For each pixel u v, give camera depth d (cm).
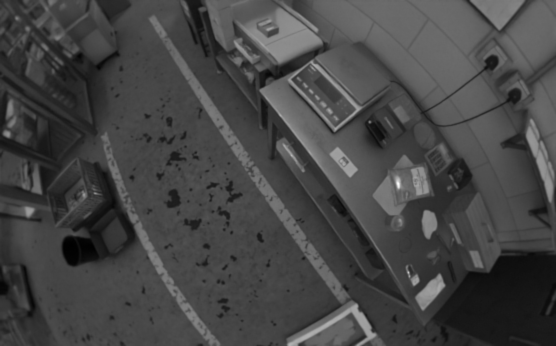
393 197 71.2
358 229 125.1
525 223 45.6
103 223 142.8
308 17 111.9
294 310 134.7
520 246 49.1
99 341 117.5
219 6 84.0
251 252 146.4
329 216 133.3
